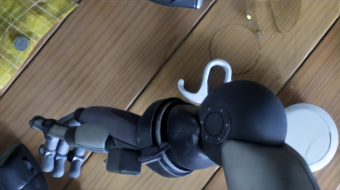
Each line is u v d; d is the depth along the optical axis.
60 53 1.028
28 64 1.033
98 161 1.017
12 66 1.023
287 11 1.035
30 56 1.027
